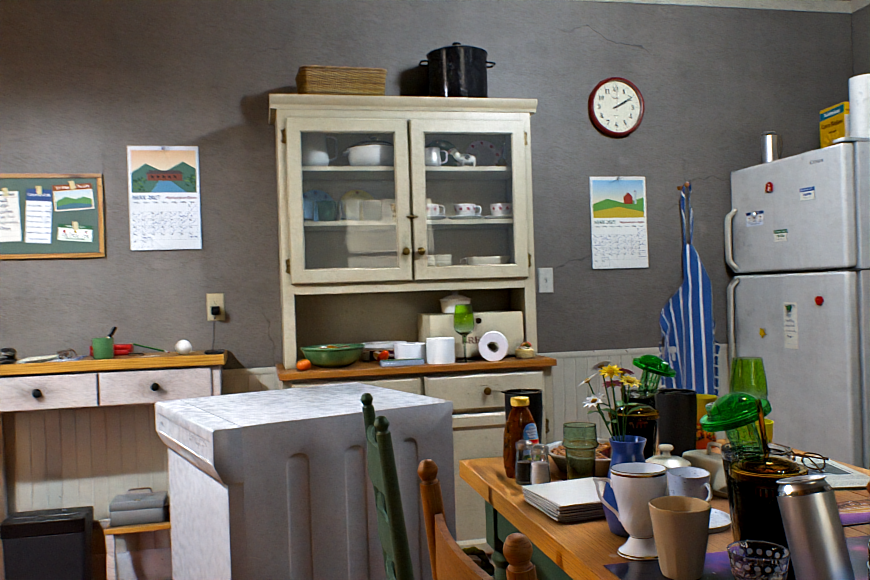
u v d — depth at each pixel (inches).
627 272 147.80
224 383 132.44
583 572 46.82
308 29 135.44
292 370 120.70
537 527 54.54
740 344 149.31
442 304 132.54
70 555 118.95
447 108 127.96
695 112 150.79
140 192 129.31
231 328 132.68
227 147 132.59
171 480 90.58
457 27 140.98
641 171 148.42
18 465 125.75
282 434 73.81
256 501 72.47
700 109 151.01
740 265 148.49
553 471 69.91
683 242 150.22
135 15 129.54
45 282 126.61
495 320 130.08
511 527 67.54
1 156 125.28
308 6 135.45
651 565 45.77
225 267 132.49
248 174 133.30
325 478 75.93
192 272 131.37
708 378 144.70
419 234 126.42
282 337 132.42
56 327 126.95
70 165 127.42
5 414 125.36
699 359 145.06
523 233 130.09
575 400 145.59
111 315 128.70
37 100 126.40
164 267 130.44
